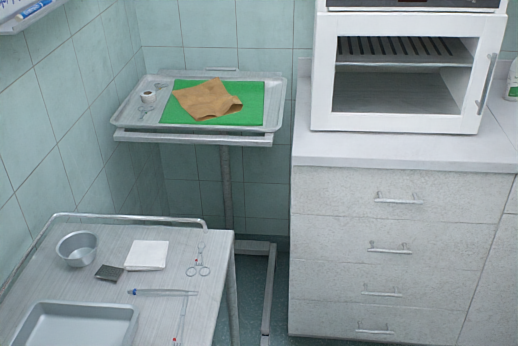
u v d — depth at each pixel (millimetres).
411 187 1320
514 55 1605
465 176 1281
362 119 1327
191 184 2070
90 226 1083
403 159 1249
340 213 1400
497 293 1517
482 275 1479
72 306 851
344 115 1326
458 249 1430
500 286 1498
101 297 910
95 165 1378
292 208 1409
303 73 1706
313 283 1582
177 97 1444
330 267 1531
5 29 885
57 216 1064
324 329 1710
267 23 1632
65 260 964
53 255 1009
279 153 1929
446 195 1323
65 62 1187
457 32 1166
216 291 913
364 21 1174
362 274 1533
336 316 1663
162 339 828
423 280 1519
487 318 1588
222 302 1998
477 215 1351
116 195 1541
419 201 1297
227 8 1618
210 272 955
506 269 1455
